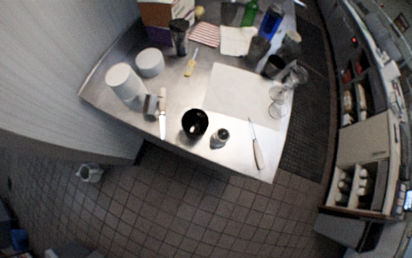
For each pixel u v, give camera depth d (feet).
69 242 3.161
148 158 4.420
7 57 0.395
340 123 4.802
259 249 3.694
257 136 1.601
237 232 3.873
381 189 1.626
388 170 1.598
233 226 3.927
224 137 1.265
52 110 1.129
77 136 1.661
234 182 4.273
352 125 3.578
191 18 1.870
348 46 4.037
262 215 4.011
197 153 1.551
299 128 4.671
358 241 1.582
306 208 3.994
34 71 0.744
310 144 4.567
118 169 4.310
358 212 2.083
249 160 1.536
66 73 1.145
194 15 1.956
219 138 1.280
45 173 4.105
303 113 4.819
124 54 1.827
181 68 1.803
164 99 1.631
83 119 1.685
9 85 0.516
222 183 4.267
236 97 1.709
